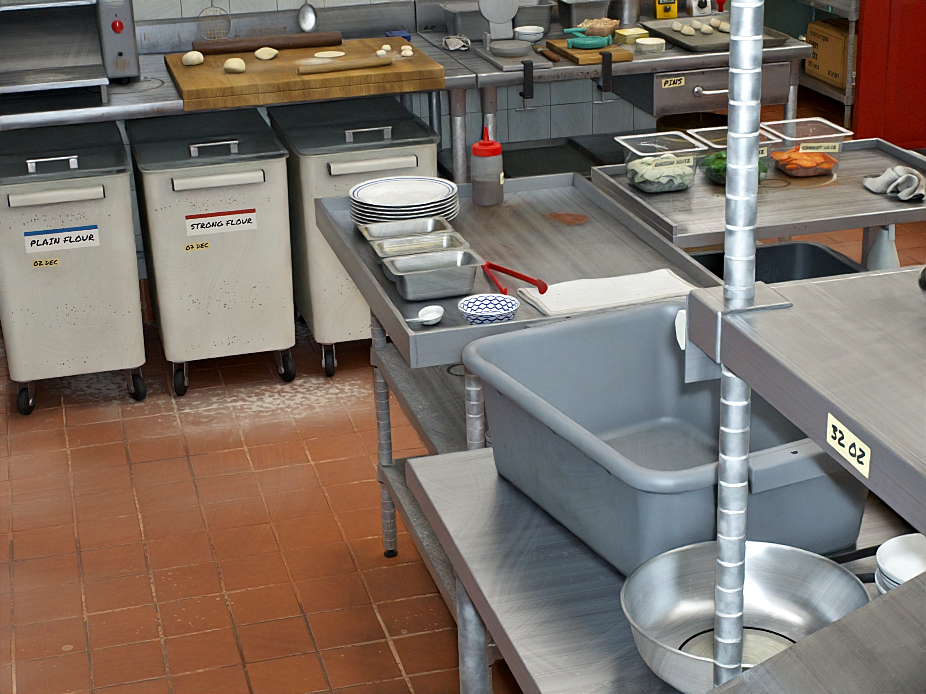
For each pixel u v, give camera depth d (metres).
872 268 3.761
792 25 8.633
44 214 4.492
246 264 4.700
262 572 3.794
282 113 5.095
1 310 4.573
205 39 5.134
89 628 3.580
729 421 1.362
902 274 1.377
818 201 3.470
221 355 4.781
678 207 3.461
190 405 4.750
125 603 3.678
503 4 4.883
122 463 4.386
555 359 2.152
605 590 1.830
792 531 1.840
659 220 3.332
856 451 1.097
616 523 1.828
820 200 3.477
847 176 3.649
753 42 1.247
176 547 3.922
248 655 3.455
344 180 4.688
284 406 4.718
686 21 5.249
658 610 1.735
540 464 1.978
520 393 1.937
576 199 3.578
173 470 4.335
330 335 4.850
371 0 5.266
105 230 4.554
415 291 2.959
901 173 3.506
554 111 5.563
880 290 1.341
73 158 4.480
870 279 1.368
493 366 2.015
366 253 3.259
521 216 3.469
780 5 8.575
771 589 1.759
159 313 4.761
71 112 4.376
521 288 2.982
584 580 1.853
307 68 4.549
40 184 4.460
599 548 1.889
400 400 3.419
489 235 3.347
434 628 3.534
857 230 6.139
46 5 4.523
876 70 6.188
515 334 2.122
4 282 4.532
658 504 1.745
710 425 2.181
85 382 4.942
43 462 4.407
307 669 3.396
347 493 4.171
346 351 5.122
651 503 1.749
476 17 5.081
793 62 4.913
